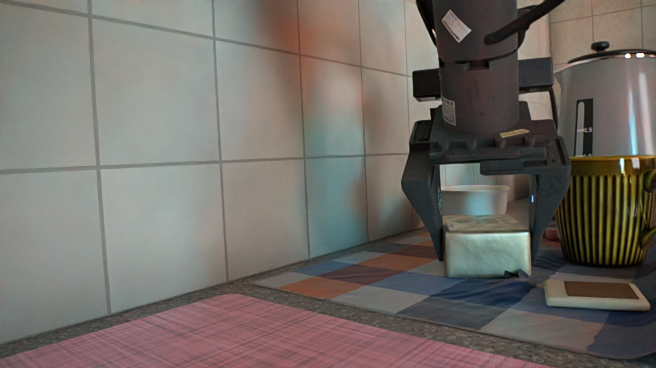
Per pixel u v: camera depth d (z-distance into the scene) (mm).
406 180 354
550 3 259
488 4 299
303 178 457
